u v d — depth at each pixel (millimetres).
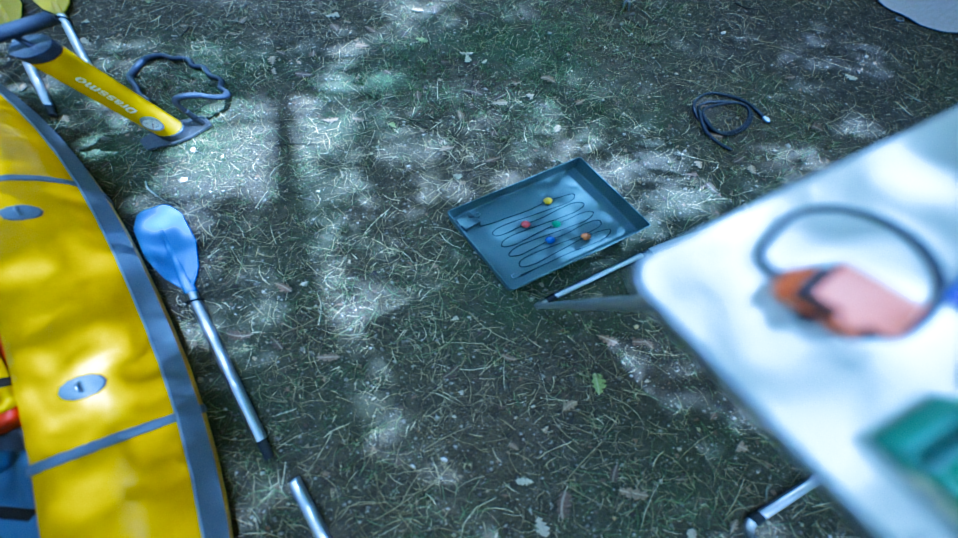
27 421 574
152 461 600
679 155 1062
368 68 1175
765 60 1199
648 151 1066
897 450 169
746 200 1009
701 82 1164
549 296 884
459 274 927
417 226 975
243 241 956
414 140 1077
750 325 203
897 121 1110
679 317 204
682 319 204
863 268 215
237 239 953
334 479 762
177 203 996
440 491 755
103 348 651
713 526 735
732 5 1296
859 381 192
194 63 1168
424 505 746
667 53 1209
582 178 1022
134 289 764
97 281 719
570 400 819
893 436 175
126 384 639
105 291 717
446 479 763
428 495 749
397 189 1016
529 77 1169
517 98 1137
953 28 1241
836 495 181
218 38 1225
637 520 733
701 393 821
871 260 217
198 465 649
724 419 807
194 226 968
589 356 854
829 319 191
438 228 973
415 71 1175
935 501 169
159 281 915
